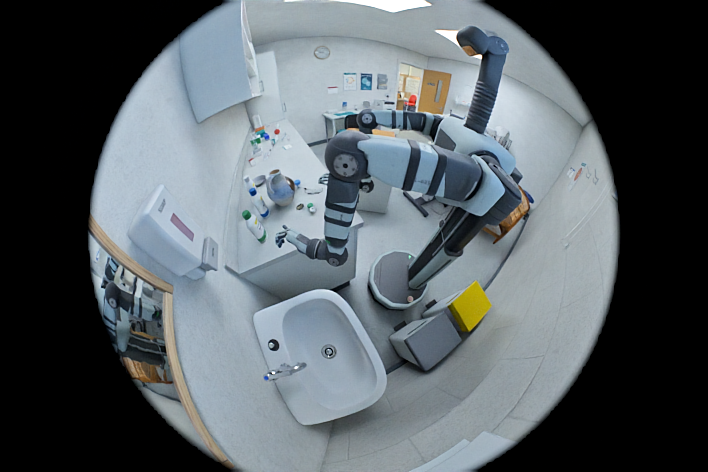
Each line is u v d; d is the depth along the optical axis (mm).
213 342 223
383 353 1035
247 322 432
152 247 125
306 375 410
